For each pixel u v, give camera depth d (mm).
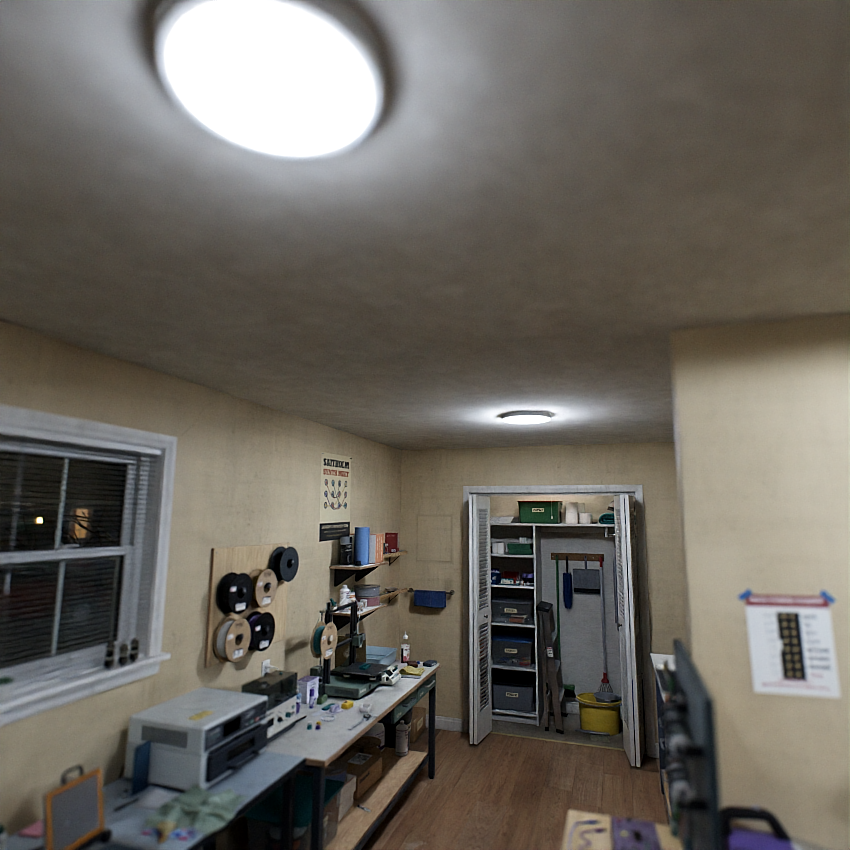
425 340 1993
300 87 787
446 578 4972
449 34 728
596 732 4585
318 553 3725
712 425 1782
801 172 1011
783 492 1694
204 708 2253
